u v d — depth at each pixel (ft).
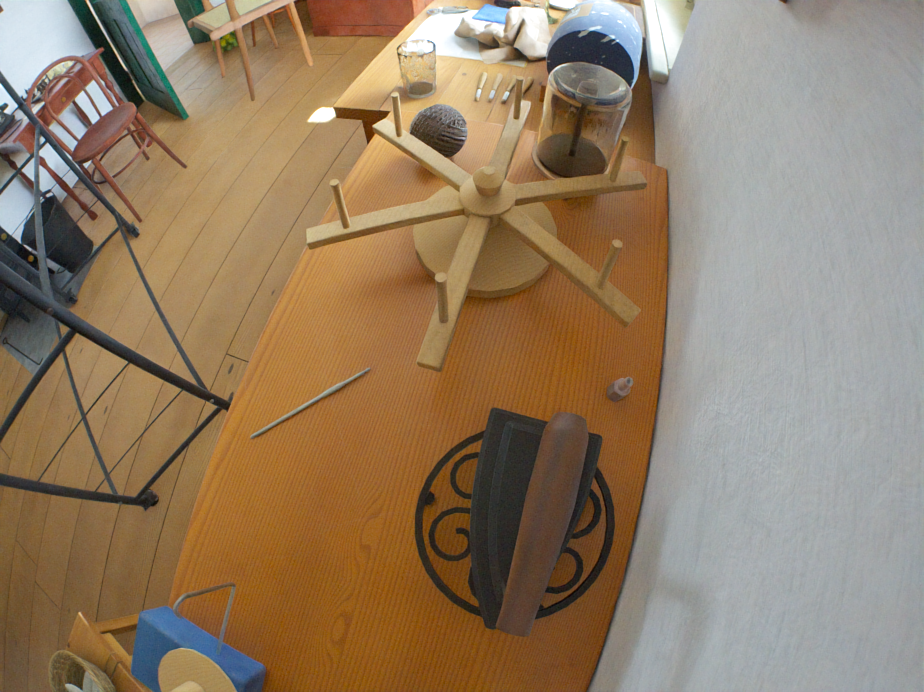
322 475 1.202
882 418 0.363
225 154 5.542
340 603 1.046
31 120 2.398
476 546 0.947
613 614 1.046
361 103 2.209
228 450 1.225
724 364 0.912
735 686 0.428
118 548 3.242
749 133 0.914
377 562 1.100
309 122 5.725
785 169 0.720
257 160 5.416
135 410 3.902
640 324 1.394
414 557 1.108
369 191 1.644
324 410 1.284
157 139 4.746
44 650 2.447
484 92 2.229
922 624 0.172
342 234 1.271
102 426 3.807
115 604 2.959
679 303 1.328
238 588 1.045
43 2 2.869
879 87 0.361
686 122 1.526
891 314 0.377
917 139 0.297
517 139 1.446
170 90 5.362
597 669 0.962
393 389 1.311
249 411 1.280
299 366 1.343
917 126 0.291
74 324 1.689
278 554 1.099
